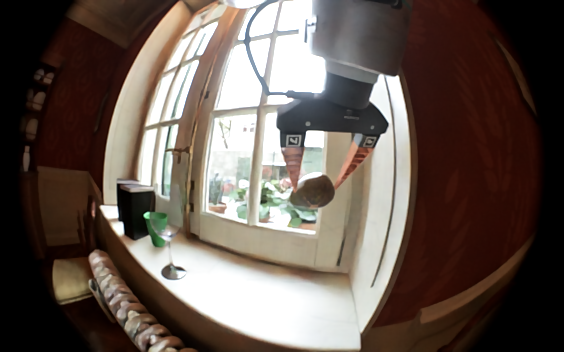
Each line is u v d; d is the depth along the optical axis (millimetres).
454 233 106
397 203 165
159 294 247
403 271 126
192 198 461
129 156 607
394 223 163
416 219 132
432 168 131
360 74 105
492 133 79
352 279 278
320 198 262
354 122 161
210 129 475
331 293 257
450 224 111
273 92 144
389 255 153
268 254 378
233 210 4375
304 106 146
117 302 133
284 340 132
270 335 142
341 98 130
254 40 490
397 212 161
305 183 276
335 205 347
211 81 491
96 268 180
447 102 123
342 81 118
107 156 455
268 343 127
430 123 134
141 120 661
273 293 261
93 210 331
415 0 121
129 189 313
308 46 111
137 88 570
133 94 555
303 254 354
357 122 161
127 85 496
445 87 123
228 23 516
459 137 115
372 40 70
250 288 270
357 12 58
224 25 517
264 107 422
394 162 181
